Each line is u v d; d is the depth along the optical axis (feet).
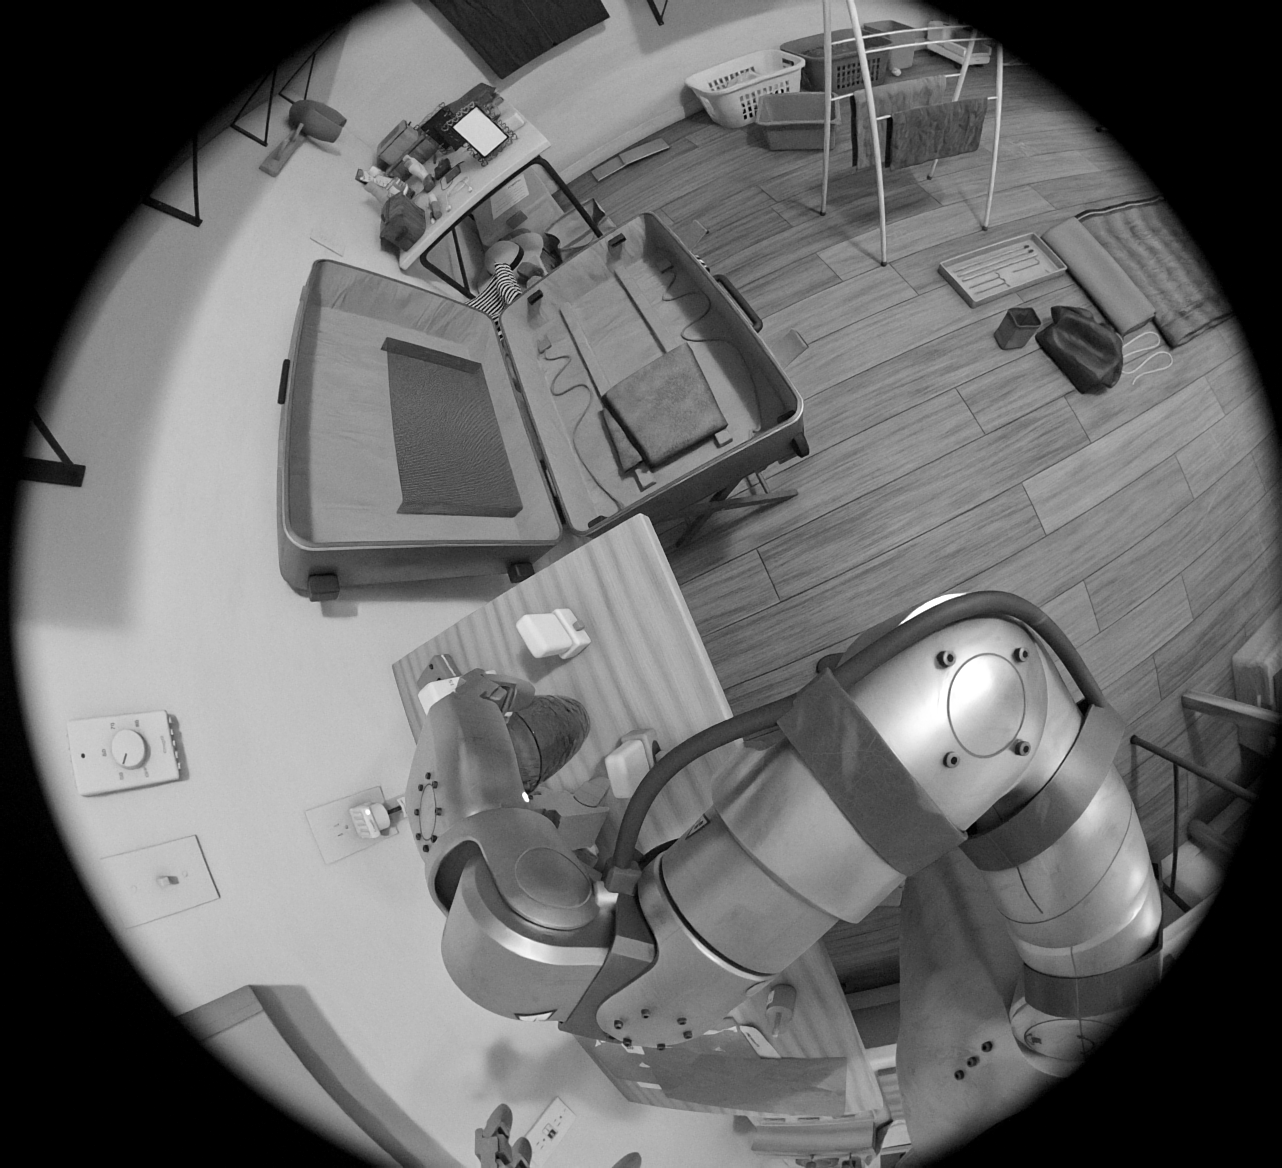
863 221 3.388
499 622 1.452
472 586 2.534
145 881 0.393
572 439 2.796
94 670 0.498
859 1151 0.779
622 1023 0.252
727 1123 1.449
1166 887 1.303
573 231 4.867
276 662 1.205
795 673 3.748
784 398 2.108
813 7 1.995
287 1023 0.495
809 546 3.733
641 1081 1.156
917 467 3.326
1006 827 0.274
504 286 3.041
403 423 2.091
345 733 1.371
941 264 2.955
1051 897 0.215
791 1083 0.892
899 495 3.400
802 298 3.733
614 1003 0.264
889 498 3.438
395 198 2.514
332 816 1.128
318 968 0.730
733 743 1.116
